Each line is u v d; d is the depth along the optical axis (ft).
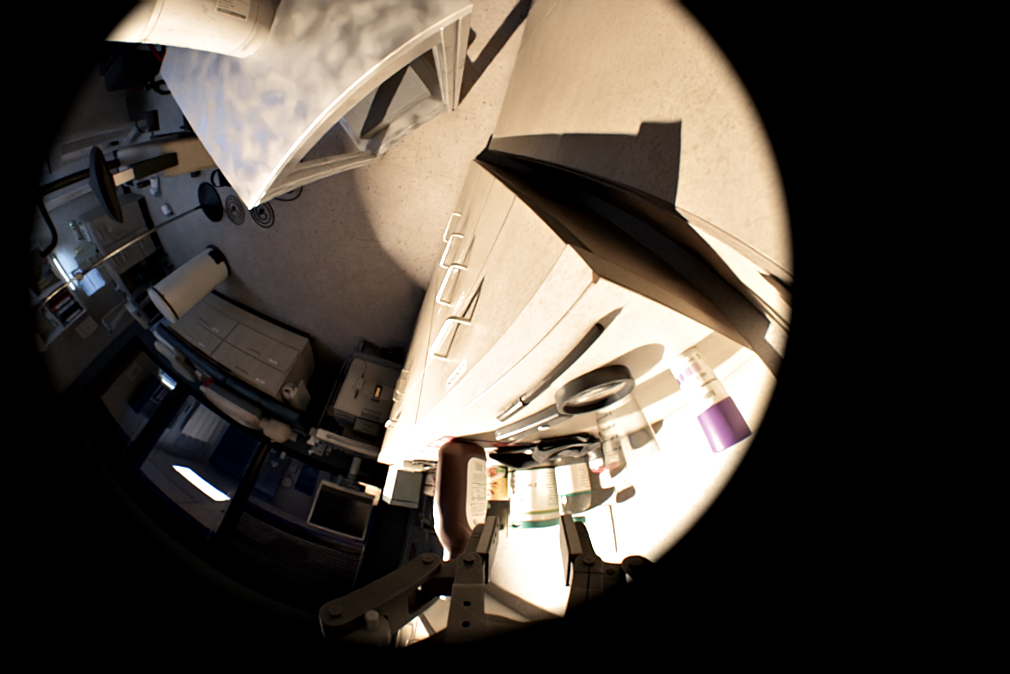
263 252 4.476
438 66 0.935
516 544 1.023
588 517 0.692
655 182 0.268
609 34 0.312
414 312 4.587
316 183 3.292
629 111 0.320
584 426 0.658
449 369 0.974
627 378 0.342
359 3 0.387
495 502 1.709
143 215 4.564
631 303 0.278
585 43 0.454
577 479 0.842
